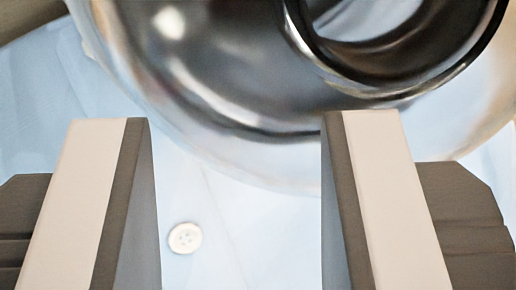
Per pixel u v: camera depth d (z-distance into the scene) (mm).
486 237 85
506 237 85
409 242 78
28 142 336
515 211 392
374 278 74
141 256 92
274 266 385
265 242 380
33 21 343
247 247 378
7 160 333
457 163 97
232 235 374
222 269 377
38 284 74
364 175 87
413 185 85
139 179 92
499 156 378
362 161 89
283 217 378
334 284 90
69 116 341
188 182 360
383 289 72
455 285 80
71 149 92
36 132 337
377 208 82
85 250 78
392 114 97
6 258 85
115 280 75
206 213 366
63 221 82
